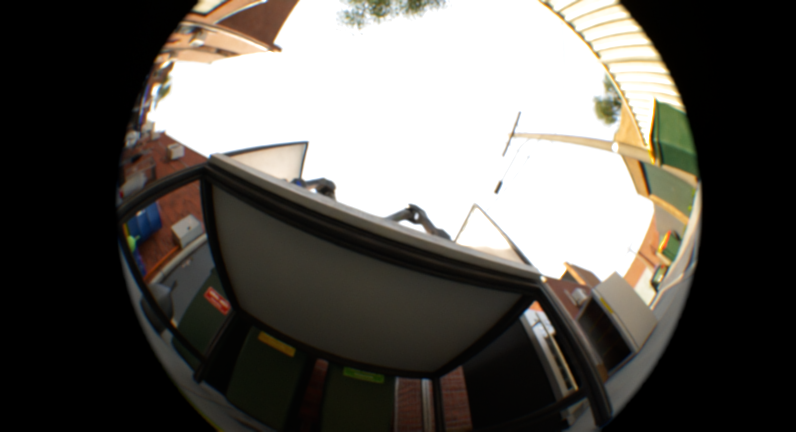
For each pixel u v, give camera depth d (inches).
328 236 18.02
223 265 22.64
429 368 34.75
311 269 22.11
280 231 20.02
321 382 43.78
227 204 18.56
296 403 22.62
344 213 18.47
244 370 19.34
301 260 21.60
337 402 25.56
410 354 30.93
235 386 13.02
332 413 21.89
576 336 12.18
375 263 21.52
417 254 19.41
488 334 27.65
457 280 20.20
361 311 25.07
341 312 25.37
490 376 27.56
